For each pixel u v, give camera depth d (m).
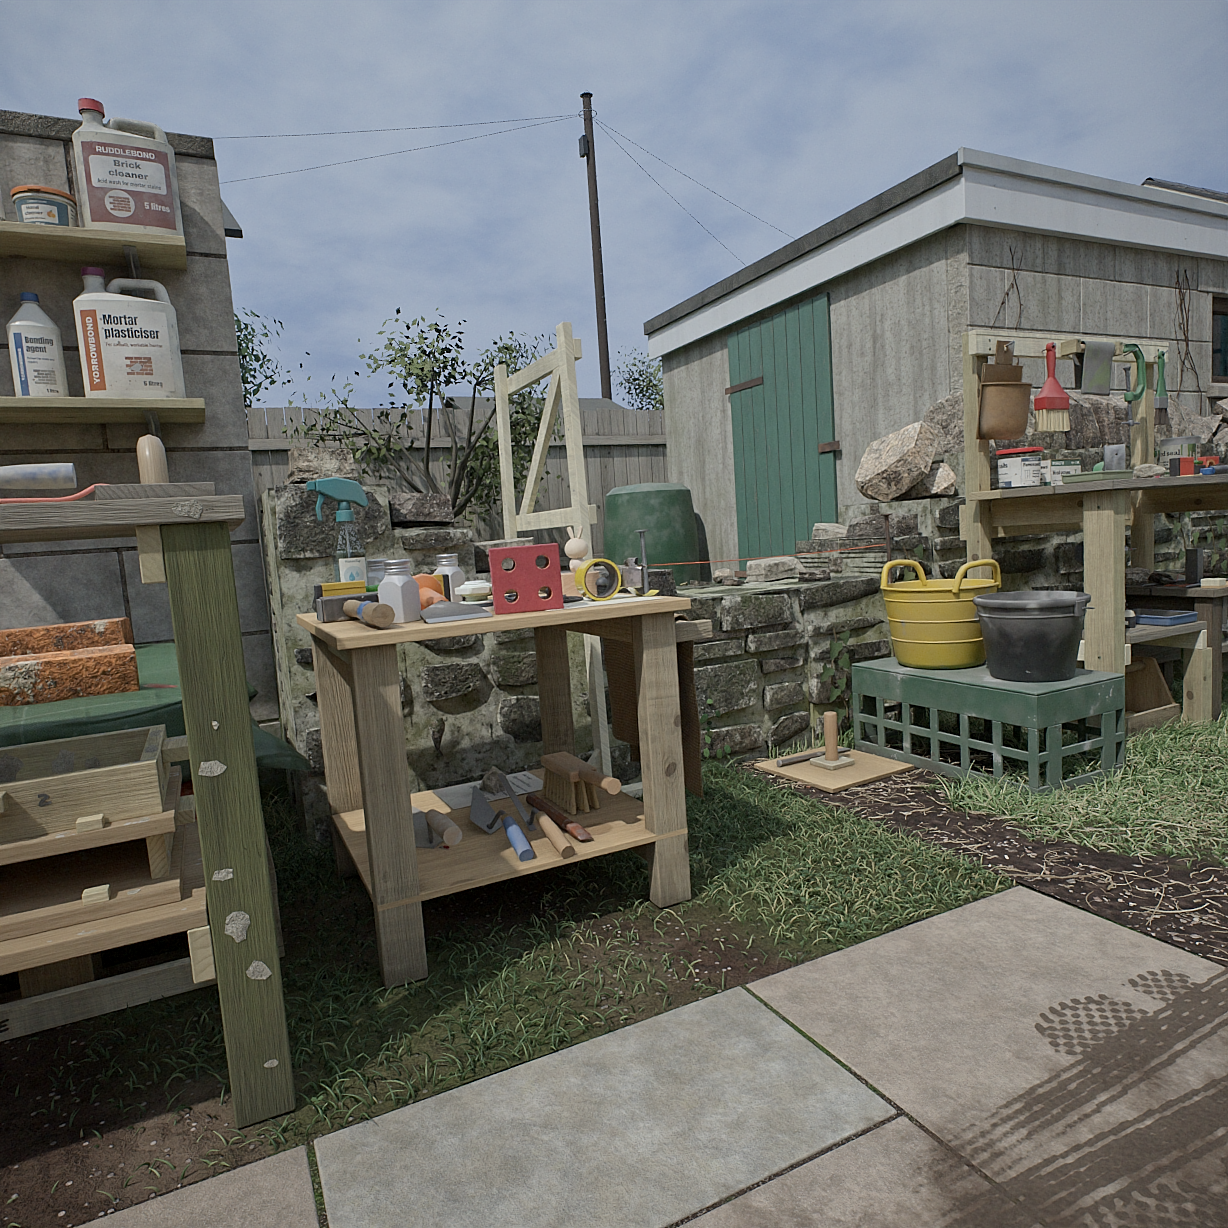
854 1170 0.805
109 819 0.903
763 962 1.199
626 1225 0.760
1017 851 1.527
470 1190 0.813
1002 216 3.096
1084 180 3.256
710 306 4.500
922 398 3.348
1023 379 3.272
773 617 2.230
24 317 1.701
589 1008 1.119
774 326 4.094
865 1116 0.877
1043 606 1.784
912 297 3.338
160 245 1.761
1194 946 1.168
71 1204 0.832
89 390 1.732
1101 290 3.443
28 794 0.869
